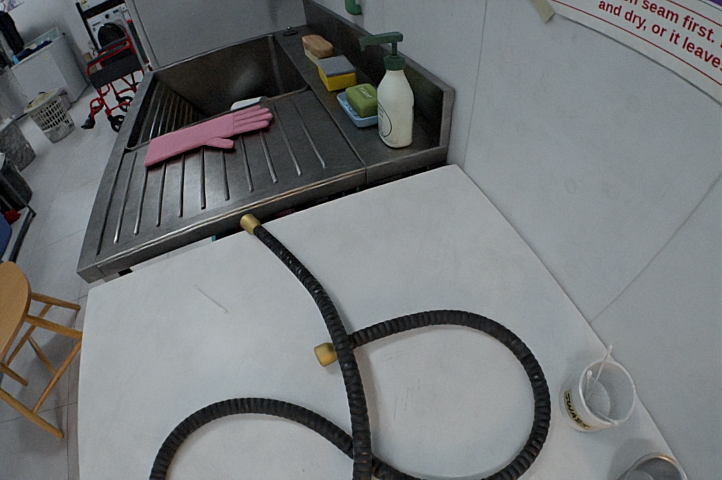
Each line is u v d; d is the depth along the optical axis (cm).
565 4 21.9
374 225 44.5
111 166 57.8
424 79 47.4
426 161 52.7
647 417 25.6
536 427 26.1
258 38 100.3
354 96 56.0
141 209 48.6
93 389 31.6
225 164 53.7
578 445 25.5
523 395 29.4
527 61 29.6
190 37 95.2
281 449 28.1
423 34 45.8
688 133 16.8
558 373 30.3
